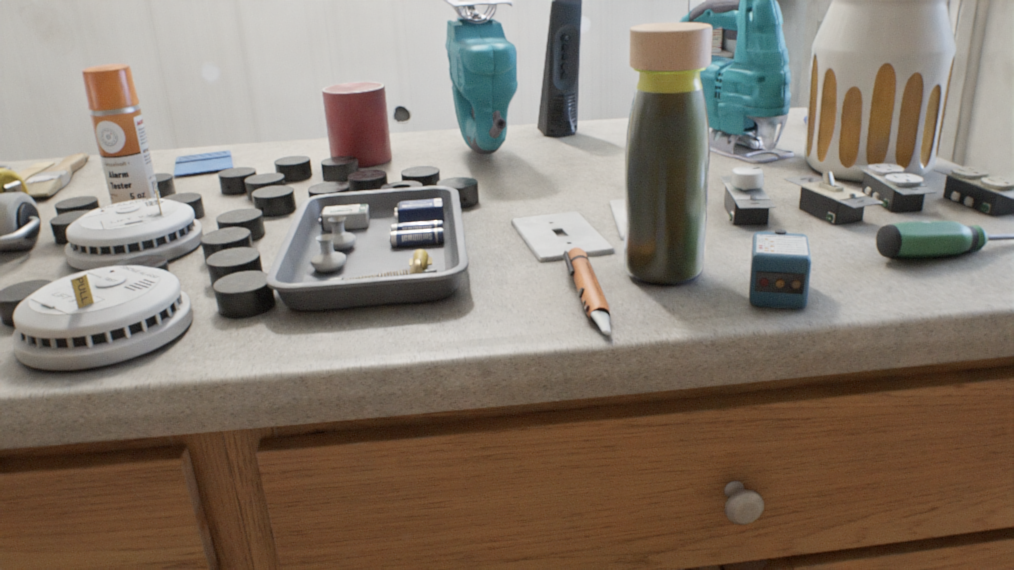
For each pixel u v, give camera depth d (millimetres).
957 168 804
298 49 2552
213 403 523
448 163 1027
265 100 2604
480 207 850
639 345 547
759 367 556
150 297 572
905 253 645
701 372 553
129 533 576
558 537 618
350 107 994
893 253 645
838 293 610
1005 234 679
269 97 2601
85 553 579
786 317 574
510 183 929
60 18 2438
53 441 526
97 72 816
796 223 761
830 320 564
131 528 575
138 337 557
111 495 562
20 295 621
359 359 542
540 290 641
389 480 581
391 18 2545
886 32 805
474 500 596
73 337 542
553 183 921
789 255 573
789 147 1031
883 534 653
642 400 600
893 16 802
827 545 651
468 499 595
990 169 2813
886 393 597
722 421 591
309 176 992
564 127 1132
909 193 752
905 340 561
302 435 578
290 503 580
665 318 584
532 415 590
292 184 969
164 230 733
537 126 1158
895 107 824
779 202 822
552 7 1056
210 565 599
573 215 796
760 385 606
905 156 848
